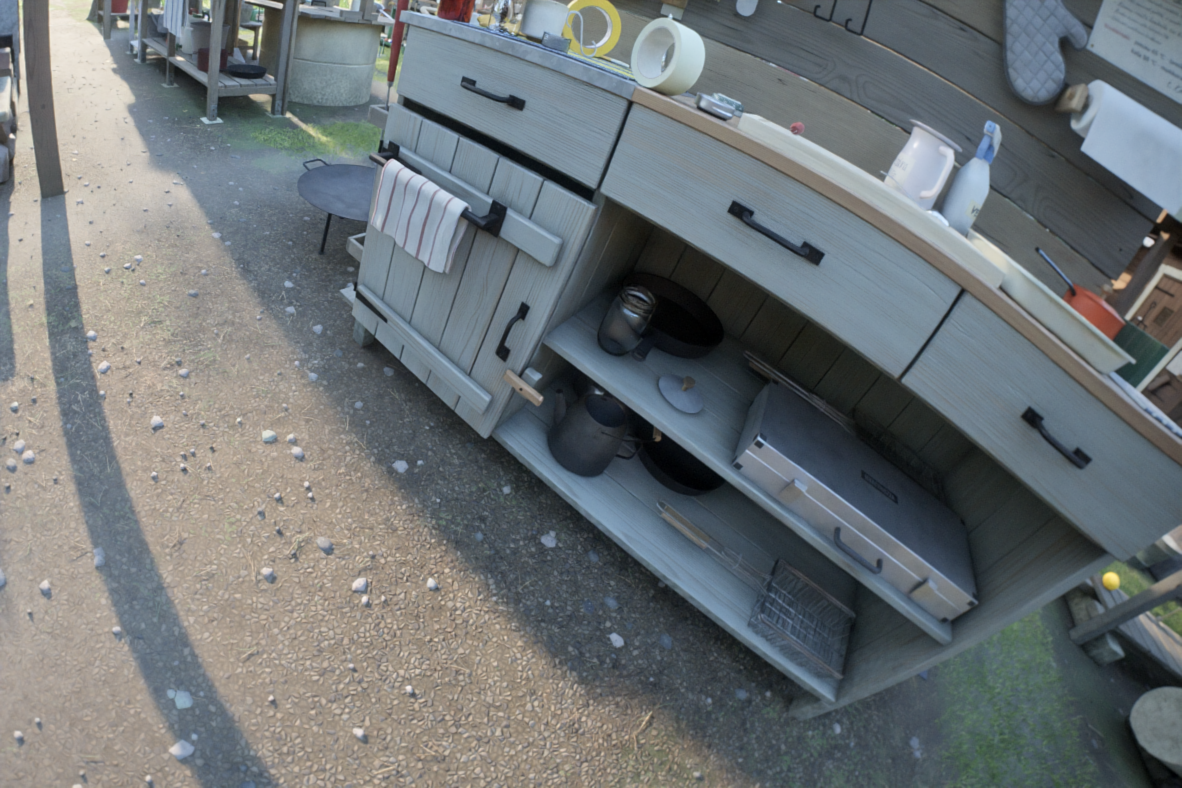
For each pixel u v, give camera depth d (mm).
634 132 593
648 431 1022
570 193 697
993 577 278
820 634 547
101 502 725
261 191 1933
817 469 522
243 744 445
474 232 854
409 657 626
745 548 747
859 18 593
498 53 721
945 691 389
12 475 693
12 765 279
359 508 867
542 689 592
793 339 844
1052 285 366
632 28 963
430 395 1175
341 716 519
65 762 322
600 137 632
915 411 627
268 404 1042
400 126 930
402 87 899
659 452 967
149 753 387
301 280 1475
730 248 528
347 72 3172
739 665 604
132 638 538
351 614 677
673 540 765
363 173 1806
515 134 738
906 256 358
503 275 826
